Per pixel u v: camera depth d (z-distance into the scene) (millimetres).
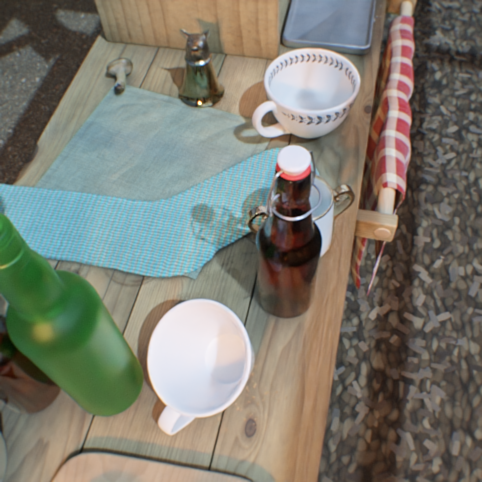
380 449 1317
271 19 763
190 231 656
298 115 655
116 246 649
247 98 782
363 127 744
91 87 809
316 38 844
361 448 1320
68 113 782
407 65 880
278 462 520
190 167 714
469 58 2045
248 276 629
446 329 1474
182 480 499
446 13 2194
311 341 584
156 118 764
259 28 780
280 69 710
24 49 2183
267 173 700
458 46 2085
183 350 547
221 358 562
